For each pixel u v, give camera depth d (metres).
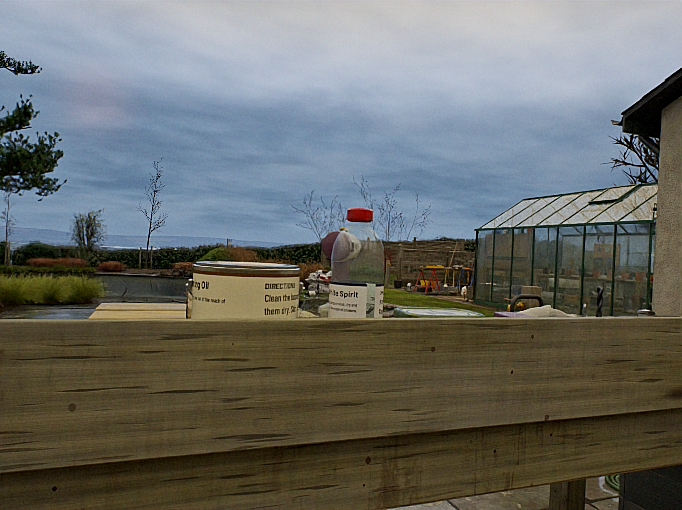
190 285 0.674
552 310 1.352
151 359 0.520
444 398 0.646
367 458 0.670
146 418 0.520
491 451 0.740
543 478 0.776
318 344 0.584
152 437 0.522
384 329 0.614
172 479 0.583
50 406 0.489
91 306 11.340
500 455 0.746
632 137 20.736
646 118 4.013
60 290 12.032
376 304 0.674
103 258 18.481
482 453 0.735
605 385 0.744
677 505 1.358
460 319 0.653
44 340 0.486
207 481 0.597
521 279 16.307
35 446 0.485
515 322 0.683
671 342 0.791
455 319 0.651
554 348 0.708
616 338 0.749
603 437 0.818
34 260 16.372
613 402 0.750
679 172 3.718
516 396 0.686
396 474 0.686
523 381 0.690
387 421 0.618
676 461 0.880
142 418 0.518
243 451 0.611
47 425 0.488
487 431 0.737
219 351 0.544
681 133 3.716
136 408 0.516
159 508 0.578
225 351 0.547
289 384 0.573
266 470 0.622
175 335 0.528
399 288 14.657
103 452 0.506
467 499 2.085
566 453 0.791
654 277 3.874
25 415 0.481
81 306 11.245
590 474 0.810
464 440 0.723
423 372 0.634
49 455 0.489
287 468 0.631
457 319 0.652
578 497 1.425
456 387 0.652
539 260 15.428
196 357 0.536
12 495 0.526
